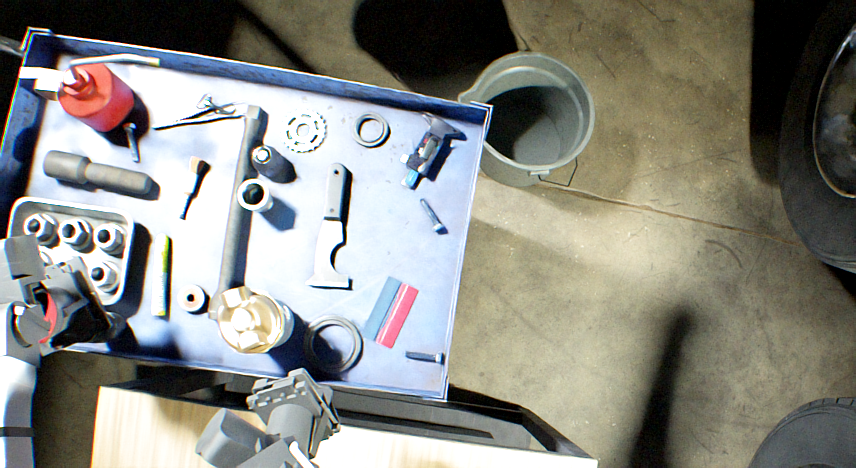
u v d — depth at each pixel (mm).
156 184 757
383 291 892
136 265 750
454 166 929
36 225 678
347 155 866
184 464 818
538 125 1783
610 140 1876
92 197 720
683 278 1979
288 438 585
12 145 643
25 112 656
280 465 568
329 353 865
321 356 860
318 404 692
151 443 798
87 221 713
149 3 1343
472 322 1732
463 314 1721
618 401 1904
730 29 2030
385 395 1518
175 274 774
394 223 897
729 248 2040
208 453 537
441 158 921
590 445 1872
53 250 697
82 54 699
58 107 691
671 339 1967
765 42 2084
